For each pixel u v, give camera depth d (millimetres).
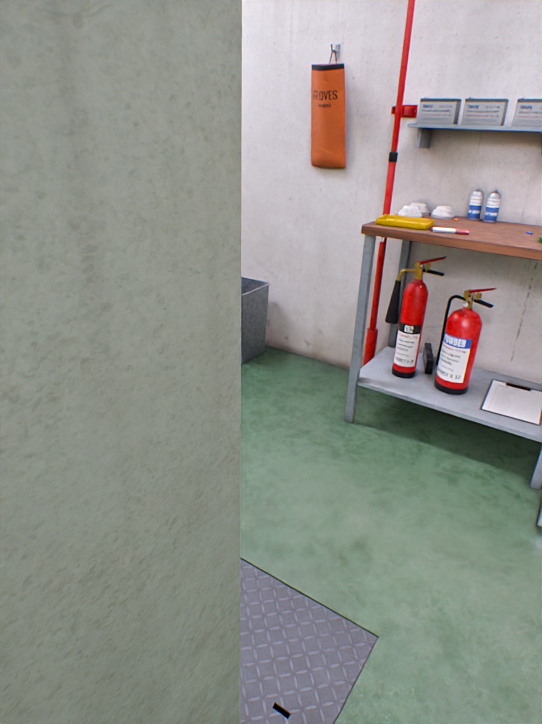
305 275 2732
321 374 2717
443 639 1318
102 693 354
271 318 2970
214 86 290
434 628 1347
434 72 2041
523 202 2025
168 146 273
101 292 261
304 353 2922
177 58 262
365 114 2254
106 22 223
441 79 2036
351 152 2351
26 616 276
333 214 2513
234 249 347
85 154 232
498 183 2052
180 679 448
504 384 2190
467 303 1969
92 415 278
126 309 278
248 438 2140
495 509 1783
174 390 333
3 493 243
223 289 349
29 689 292
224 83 296
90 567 309
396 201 2313
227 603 488
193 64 272
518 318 2191
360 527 1682
